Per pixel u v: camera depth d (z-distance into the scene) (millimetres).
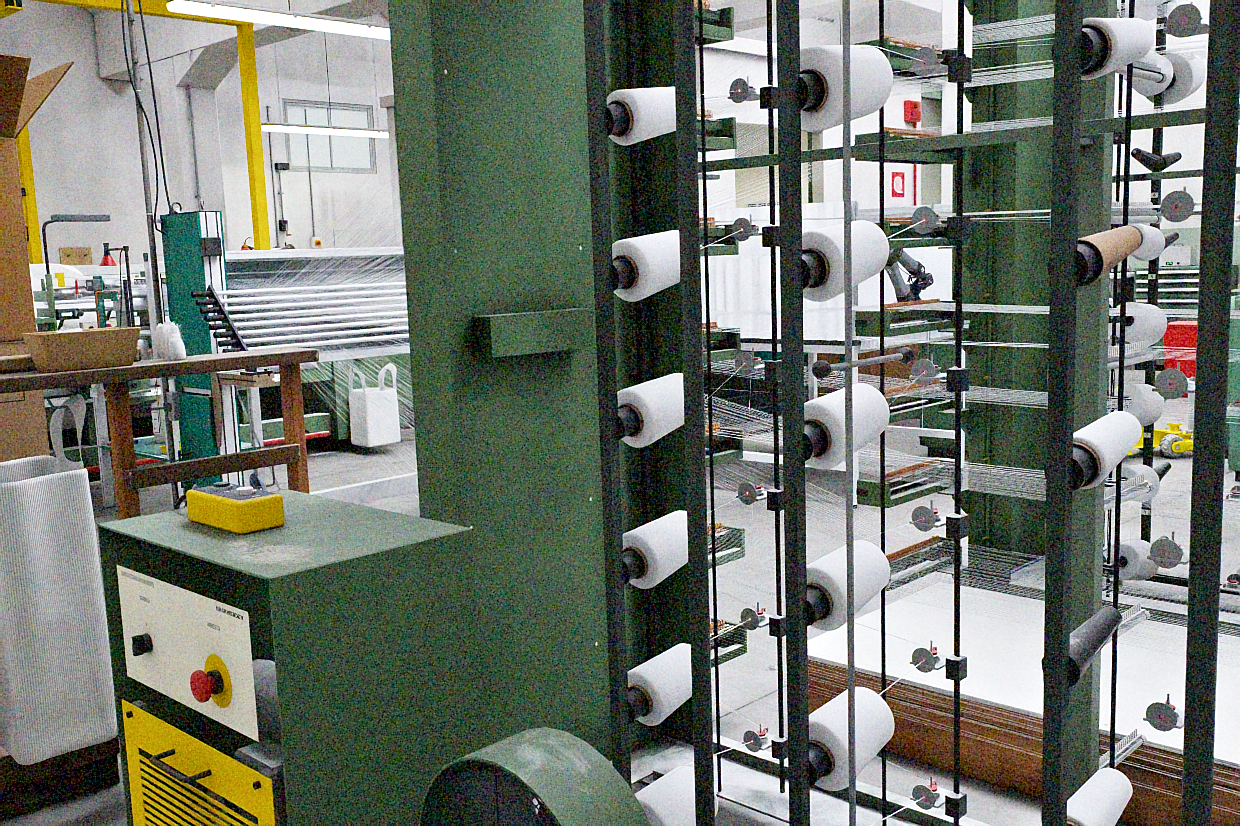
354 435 7756
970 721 2751
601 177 2013
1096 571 2023
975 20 3689
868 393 1904
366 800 1454
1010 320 3738
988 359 3789
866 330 3616
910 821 2342
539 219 2410
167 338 2748
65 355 2543
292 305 4880
